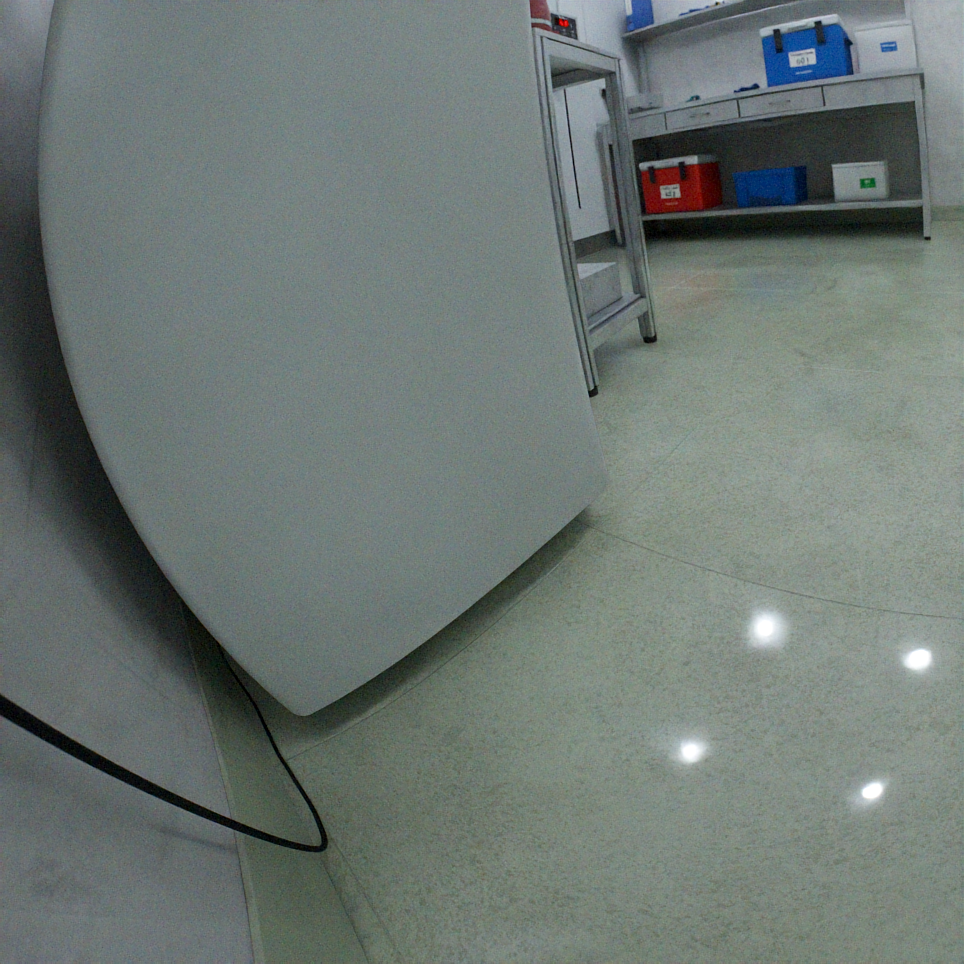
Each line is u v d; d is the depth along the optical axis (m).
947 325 1.112
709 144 3.363
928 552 0.445
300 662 0.181
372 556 0.296
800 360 1.060
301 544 0.238
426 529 0.353
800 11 2.792
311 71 0.271
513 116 0.470
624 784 0.206
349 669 0.226
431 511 0.362
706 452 0.747
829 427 0.766
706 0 3.087
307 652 0.195
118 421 0.104
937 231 2.363
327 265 0.297
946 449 0.633
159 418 0.147
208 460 0.182
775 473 0.665
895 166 2.756
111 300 0.116
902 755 0.196
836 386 0.909
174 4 0.134
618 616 0.423
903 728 0.228
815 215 3.091
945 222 2.608
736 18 3.018
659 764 0.232
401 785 0.131
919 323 1.160
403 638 0.295
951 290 1.377
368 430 0.319
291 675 0.162
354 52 0.304
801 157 3.051
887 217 2.850
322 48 0.276
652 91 3.488
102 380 0.096
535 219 0.503
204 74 0.184
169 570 0.099
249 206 0.236
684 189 2.943
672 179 2.969
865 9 2.586
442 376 0.392
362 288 0.325
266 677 0.133
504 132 0.460
